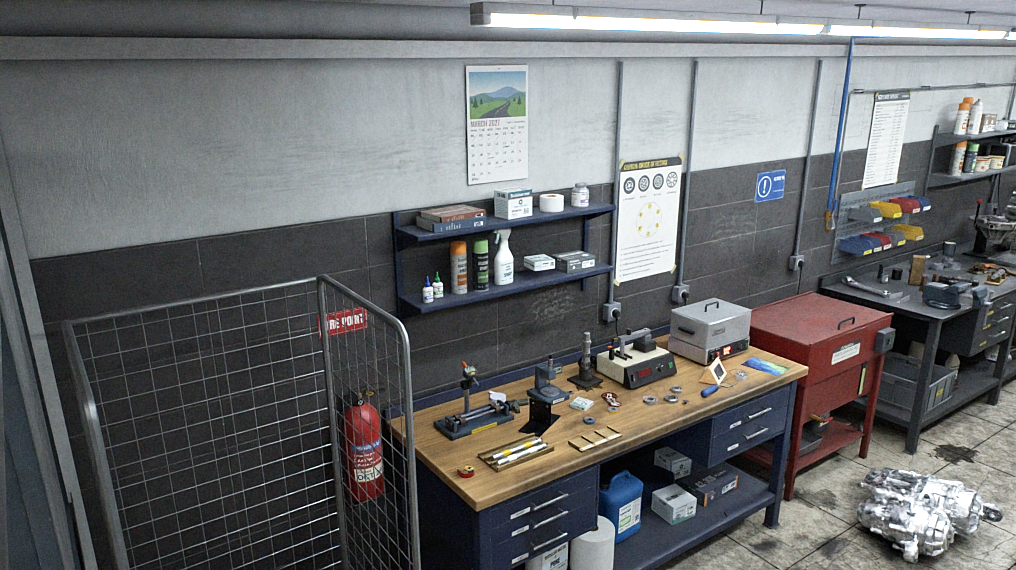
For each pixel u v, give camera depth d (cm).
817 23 251.2
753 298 419.6
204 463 233.0
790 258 429.9
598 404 302.0
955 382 462.7
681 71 338.9
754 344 383.7
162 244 226.1
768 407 331.5
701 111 354.0
